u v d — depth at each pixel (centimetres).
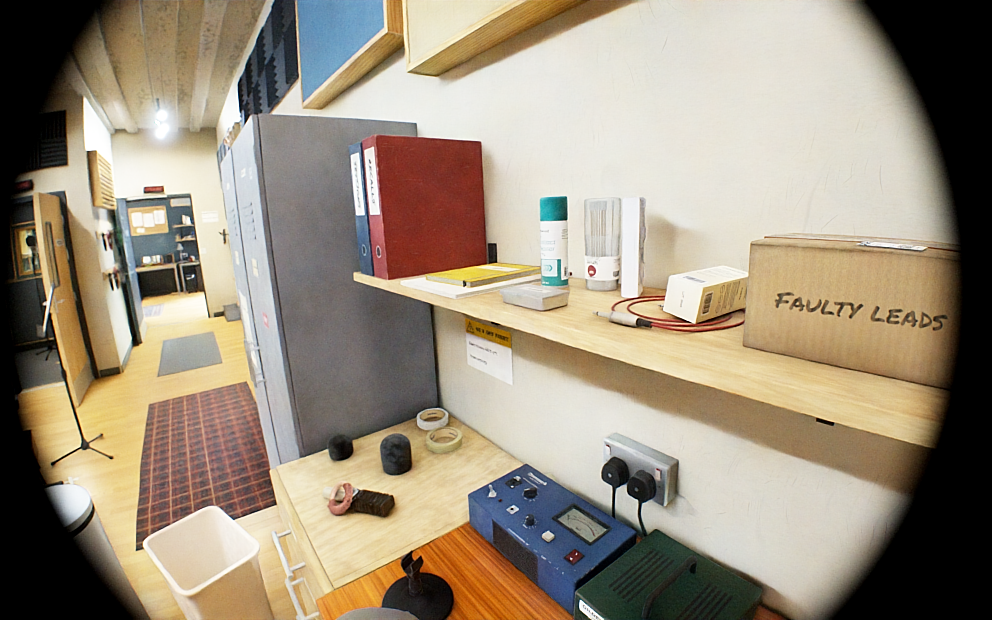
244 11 285.4
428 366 139.5
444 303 73.8
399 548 81.6
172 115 516.7
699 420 69.9
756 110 55.1
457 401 136.5
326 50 159.0
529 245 97.4
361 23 130.1
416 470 108.2
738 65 55.7
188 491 230.6
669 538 68.0
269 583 168.7
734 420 64.8
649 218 72.0
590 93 77.2
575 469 96.6
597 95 76.1
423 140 94.4
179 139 617.4
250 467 257.6
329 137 110.8
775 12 50.0
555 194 88.5
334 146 111.9
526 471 92.3
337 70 152.1
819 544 54.9
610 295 67.6
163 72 361.7
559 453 100.3
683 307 49.9
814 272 34.7
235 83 425.0
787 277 36.6
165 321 671.1
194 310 749.4
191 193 639.9
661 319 51.6
